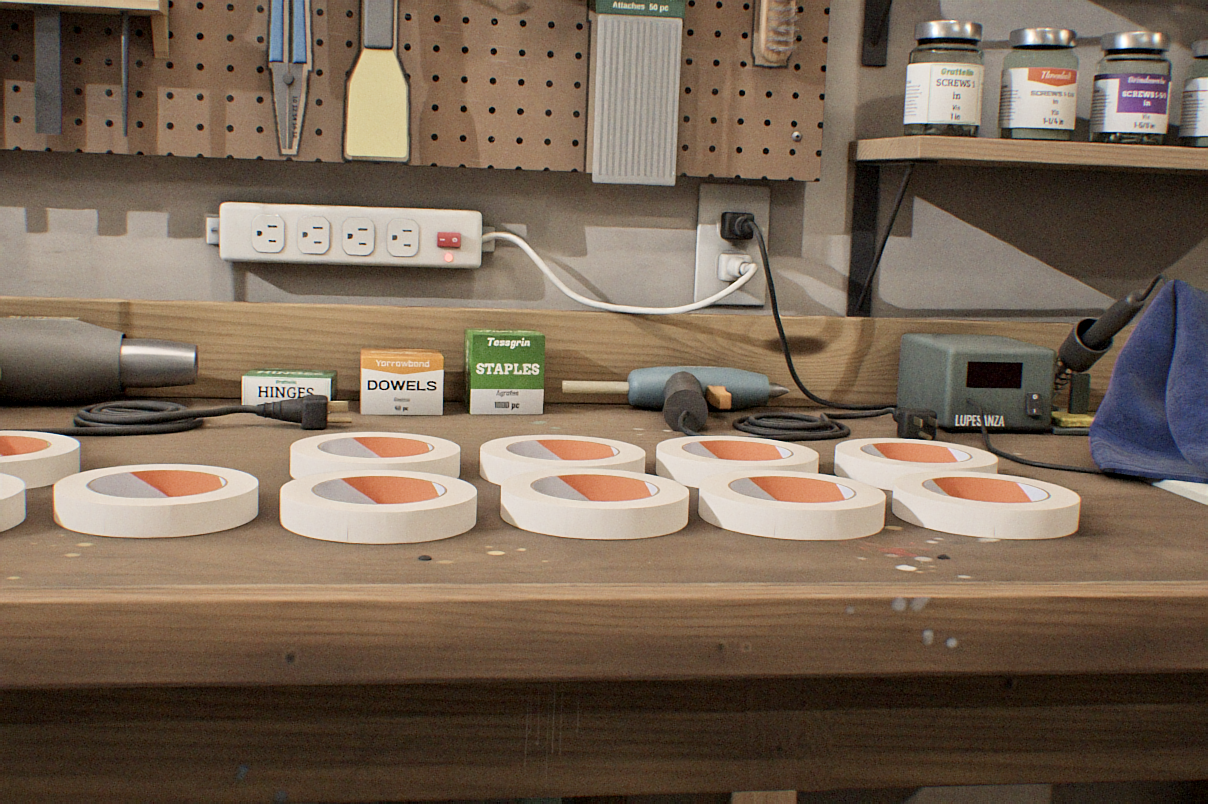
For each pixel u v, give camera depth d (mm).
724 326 1334
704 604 718
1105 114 1294
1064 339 1385
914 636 737
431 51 1261
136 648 680
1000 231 1409
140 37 1224
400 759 757
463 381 1281
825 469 1055
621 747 775
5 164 1266
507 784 768
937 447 1064
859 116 1372
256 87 1244
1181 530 898
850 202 1383
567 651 711
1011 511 854
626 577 743
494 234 1319
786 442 1055
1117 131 1287
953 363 1226
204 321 1265
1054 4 1385
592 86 1286
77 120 1226
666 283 1368
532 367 1246
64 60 1218
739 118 1309
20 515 805
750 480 920
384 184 1317
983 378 1231
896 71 1371
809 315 1393
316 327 1280
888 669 738
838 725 792
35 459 894
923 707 798
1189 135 1315
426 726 757
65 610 673
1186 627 759
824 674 733
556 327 1311
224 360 1272
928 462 1069
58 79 1186
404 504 807
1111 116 1289
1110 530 892
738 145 1313
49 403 1203
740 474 929
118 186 1283
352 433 1025
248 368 1276
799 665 730
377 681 699
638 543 814
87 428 1075
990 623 743
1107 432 1105
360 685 749
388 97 1233
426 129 1270
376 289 1329
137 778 738
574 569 754
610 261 1357
